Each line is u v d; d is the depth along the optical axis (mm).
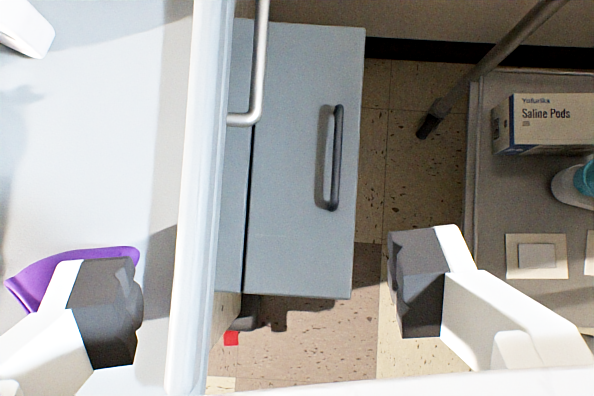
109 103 363
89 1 369
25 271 320
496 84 1100
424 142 1424
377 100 1430
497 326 115
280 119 598
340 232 590
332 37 607
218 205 376
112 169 360
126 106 363
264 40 429
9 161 359
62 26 367
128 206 358
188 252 325
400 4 1173
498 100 1097
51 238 356
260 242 587
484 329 119
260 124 598
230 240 585
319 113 600
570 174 1075
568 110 995
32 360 118
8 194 358
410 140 1423
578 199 1081
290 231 589
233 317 1013
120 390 349
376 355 1378
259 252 586
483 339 120
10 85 363
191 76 335
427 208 1410
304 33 607
